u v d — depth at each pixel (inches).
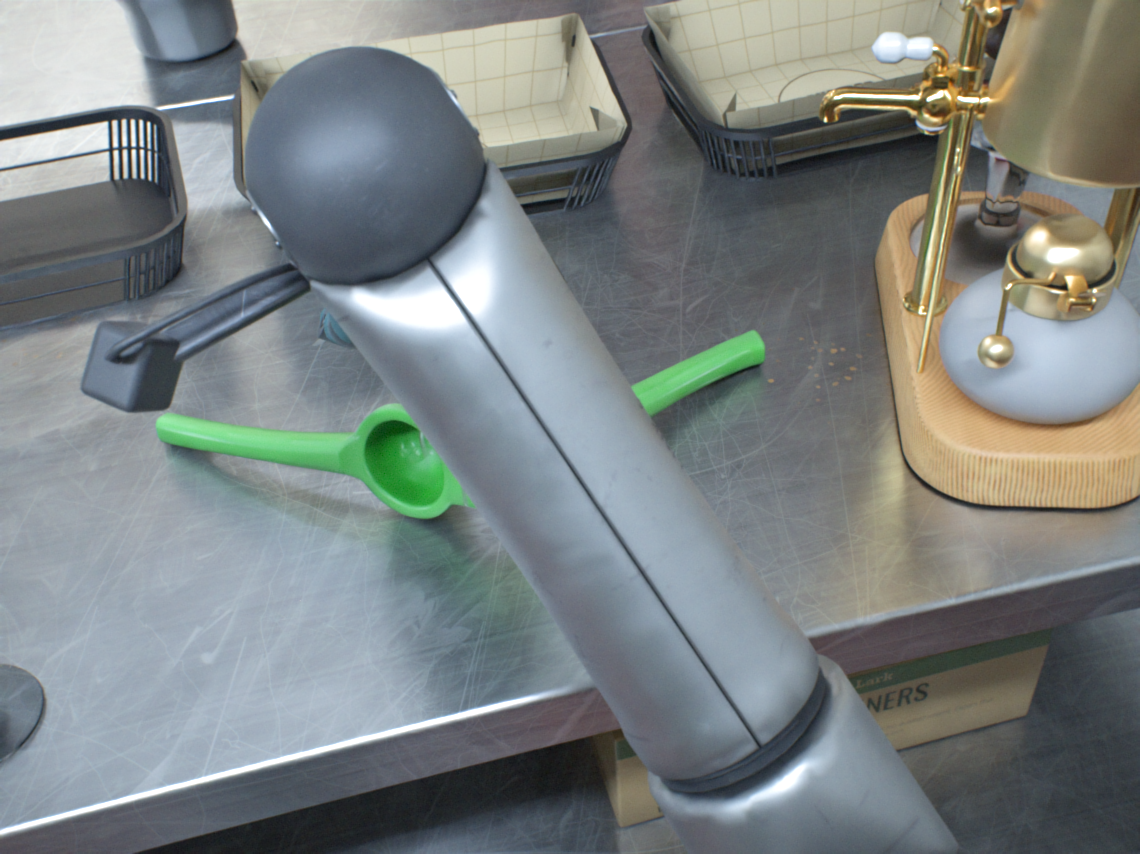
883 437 26.22
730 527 24.70
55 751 22.07
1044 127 20.26
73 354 29.95
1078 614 24.25
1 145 37.10
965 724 37.45
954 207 23.11
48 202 34.50
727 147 32.53
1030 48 20.02
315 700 22.42
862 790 16.41
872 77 36.42
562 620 16.52
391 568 24.51
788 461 25.90
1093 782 36.46
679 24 36.18
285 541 25.21
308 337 29.87
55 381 29.27
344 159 14.28
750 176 33.31
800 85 36.42
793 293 29.88
